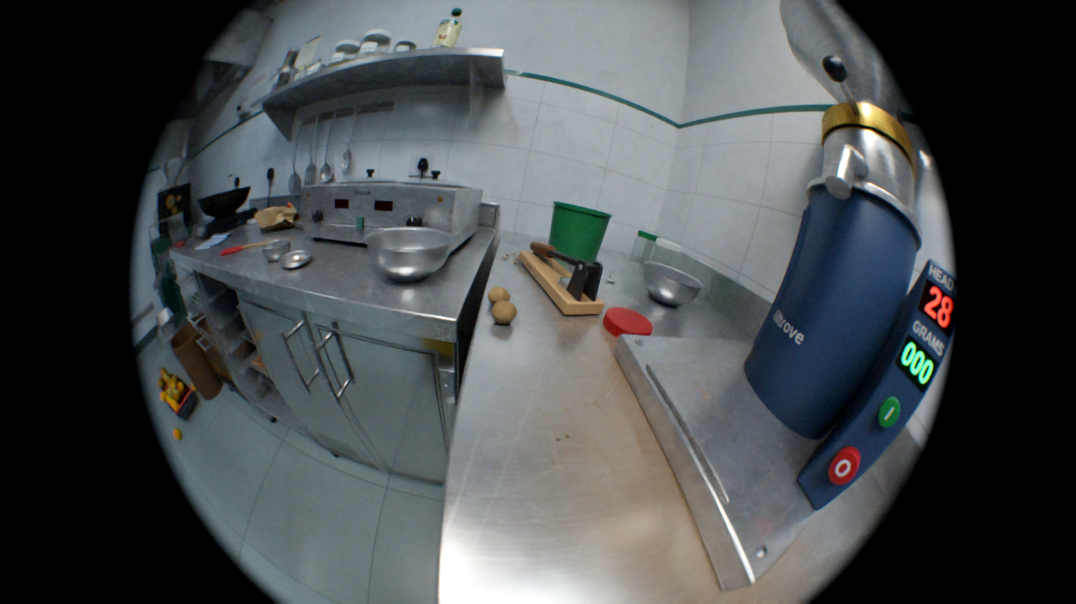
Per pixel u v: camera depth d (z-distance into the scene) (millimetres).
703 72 531
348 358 319
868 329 67
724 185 553
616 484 129
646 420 192
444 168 762
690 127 681
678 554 68
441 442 439
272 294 233
